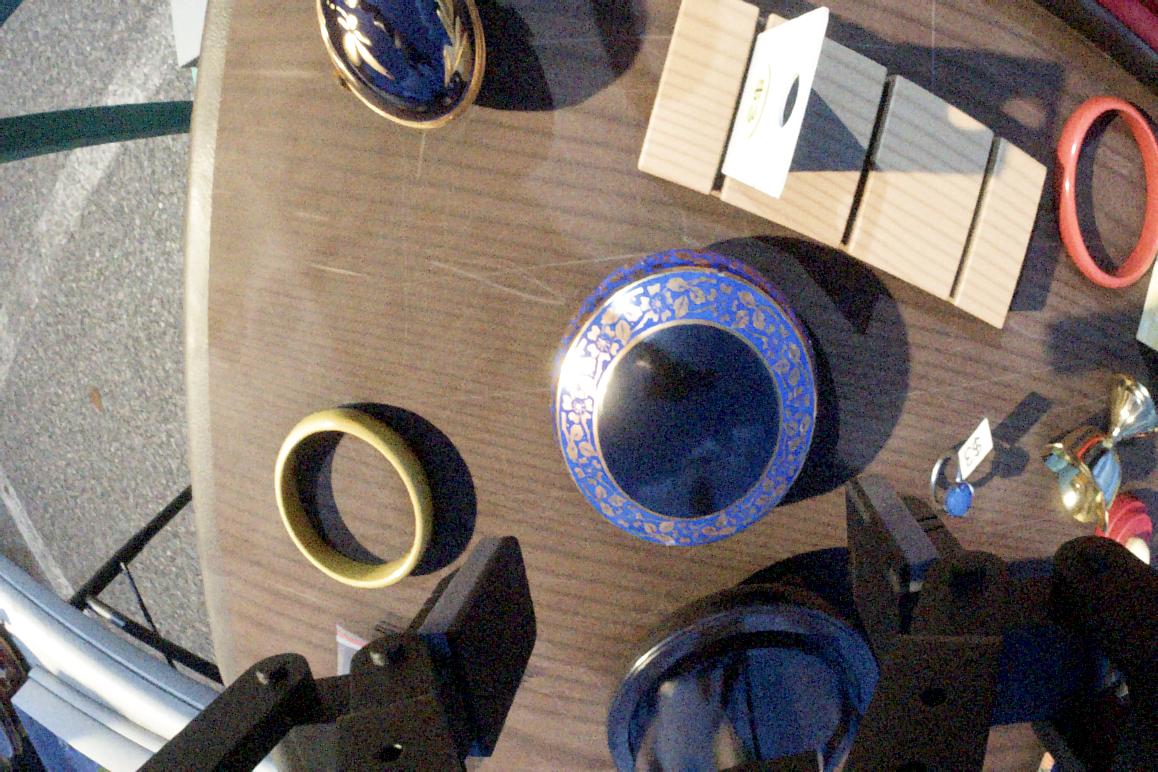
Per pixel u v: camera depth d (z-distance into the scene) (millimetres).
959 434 244
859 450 250
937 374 238
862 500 101
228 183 245
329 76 229
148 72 956
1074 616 57
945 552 85
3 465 1297
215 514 295
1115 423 212
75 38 941
